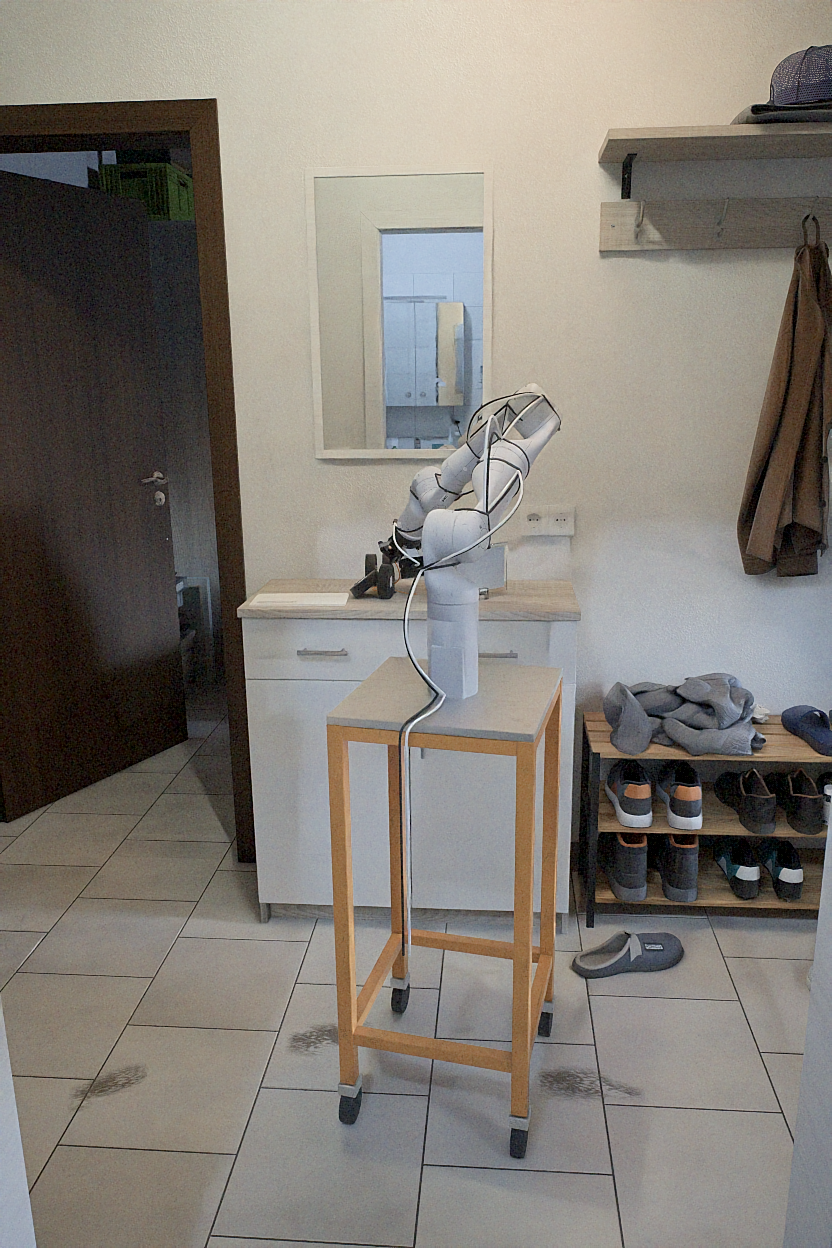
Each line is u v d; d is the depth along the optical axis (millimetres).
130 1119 1842
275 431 2501
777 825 2386
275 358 2453
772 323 2340
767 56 2194
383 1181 1694
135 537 3403
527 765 1544
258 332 2440
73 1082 1941
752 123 2029
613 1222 1607
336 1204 1648
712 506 2464
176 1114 1854
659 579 2523
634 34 2203
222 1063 1991
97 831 3024
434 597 1667
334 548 2570
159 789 3330
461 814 2359
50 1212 1638
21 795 3104
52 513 3080
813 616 2517
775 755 2310
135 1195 1670
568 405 2427
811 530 2345
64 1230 1603
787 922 2483
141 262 3279
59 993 2224
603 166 2279
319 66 2271
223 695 4318
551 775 1904
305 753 2349
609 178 2285
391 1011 2149
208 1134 1804
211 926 2491
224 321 2424
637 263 2329
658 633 2561
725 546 2488
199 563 4411
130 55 2297
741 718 2393
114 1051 2030
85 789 3336
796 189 2260
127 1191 1679
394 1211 1633
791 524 2371
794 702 2581
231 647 2648
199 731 3878
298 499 2543
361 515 2541
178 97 2312
